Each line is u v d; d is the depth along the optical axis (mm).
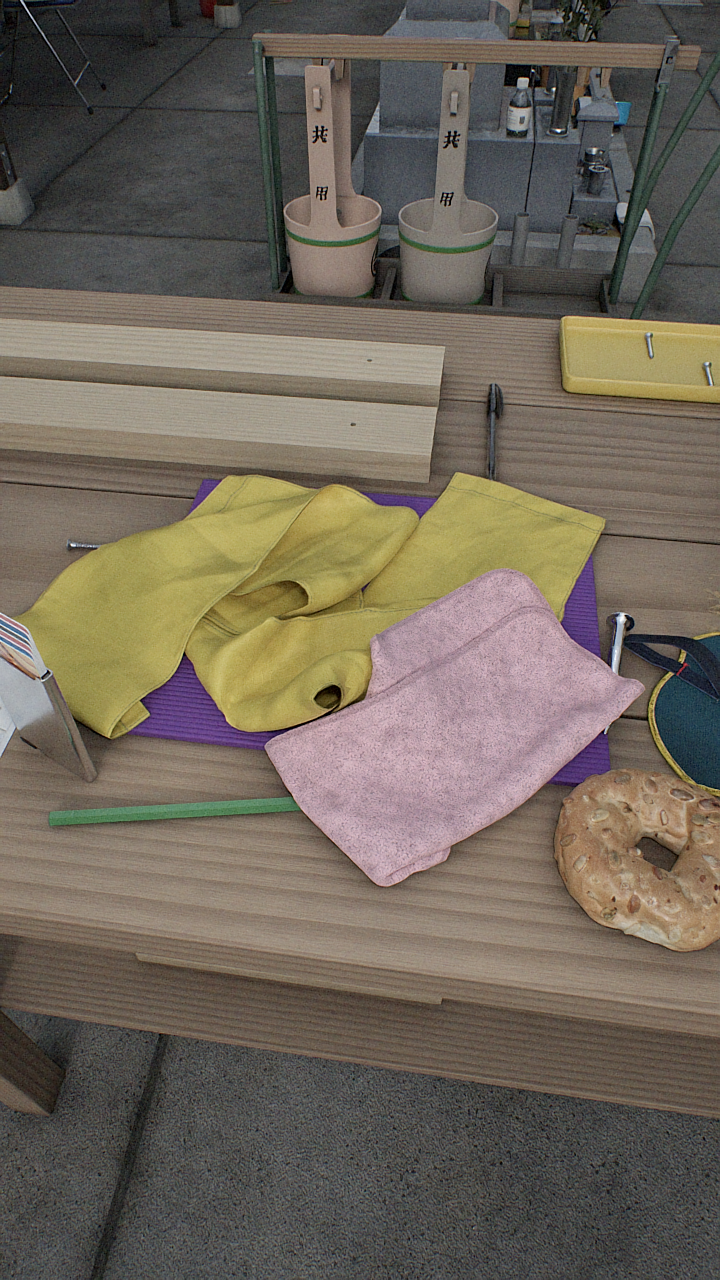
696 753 418
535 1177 927
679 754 418
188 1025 799
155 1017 804
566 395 660
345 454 572
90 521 553
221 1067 1008
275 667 450
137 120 3730
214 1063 1011
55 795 406
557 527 537
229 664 428
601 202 2469
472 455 603
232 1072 1004
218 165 3295
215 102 3924
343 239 1798
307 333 734
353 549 501
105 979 830
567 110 2265
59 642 460
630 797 376
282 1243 886
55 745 400
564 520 542
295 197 3043
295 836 390
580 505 562
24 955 847
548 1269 869
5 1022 834
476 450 608
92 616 483
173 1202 912
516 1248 882
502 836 389
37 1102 929
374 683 399
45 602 493
